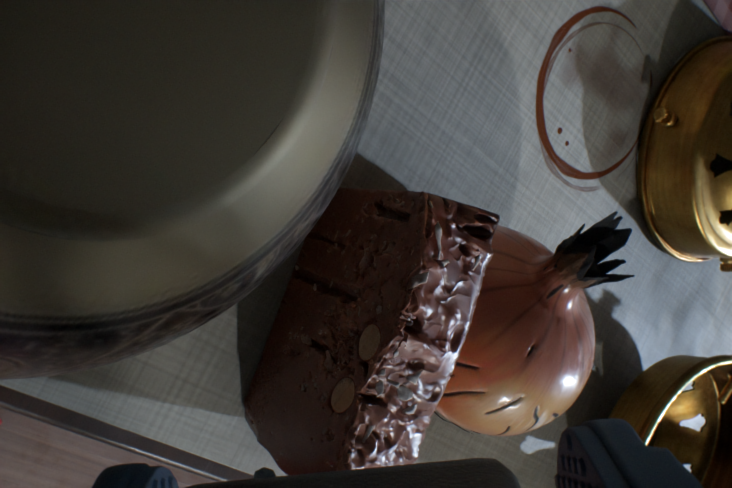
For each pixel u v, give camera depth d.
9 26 0.089
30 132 0.092
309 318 0.258
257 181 0.110
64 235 0.097
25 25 0.090
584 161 0.345
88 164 0.097
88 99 0.095
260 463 0.283
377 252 0.243
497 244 0.267
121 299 0.110
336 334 0.245
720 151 0.349
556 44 0.321
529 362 0.250
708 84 0.348
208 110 0.104
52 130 0.094
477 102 0.305
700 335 0.420
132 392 0.251
